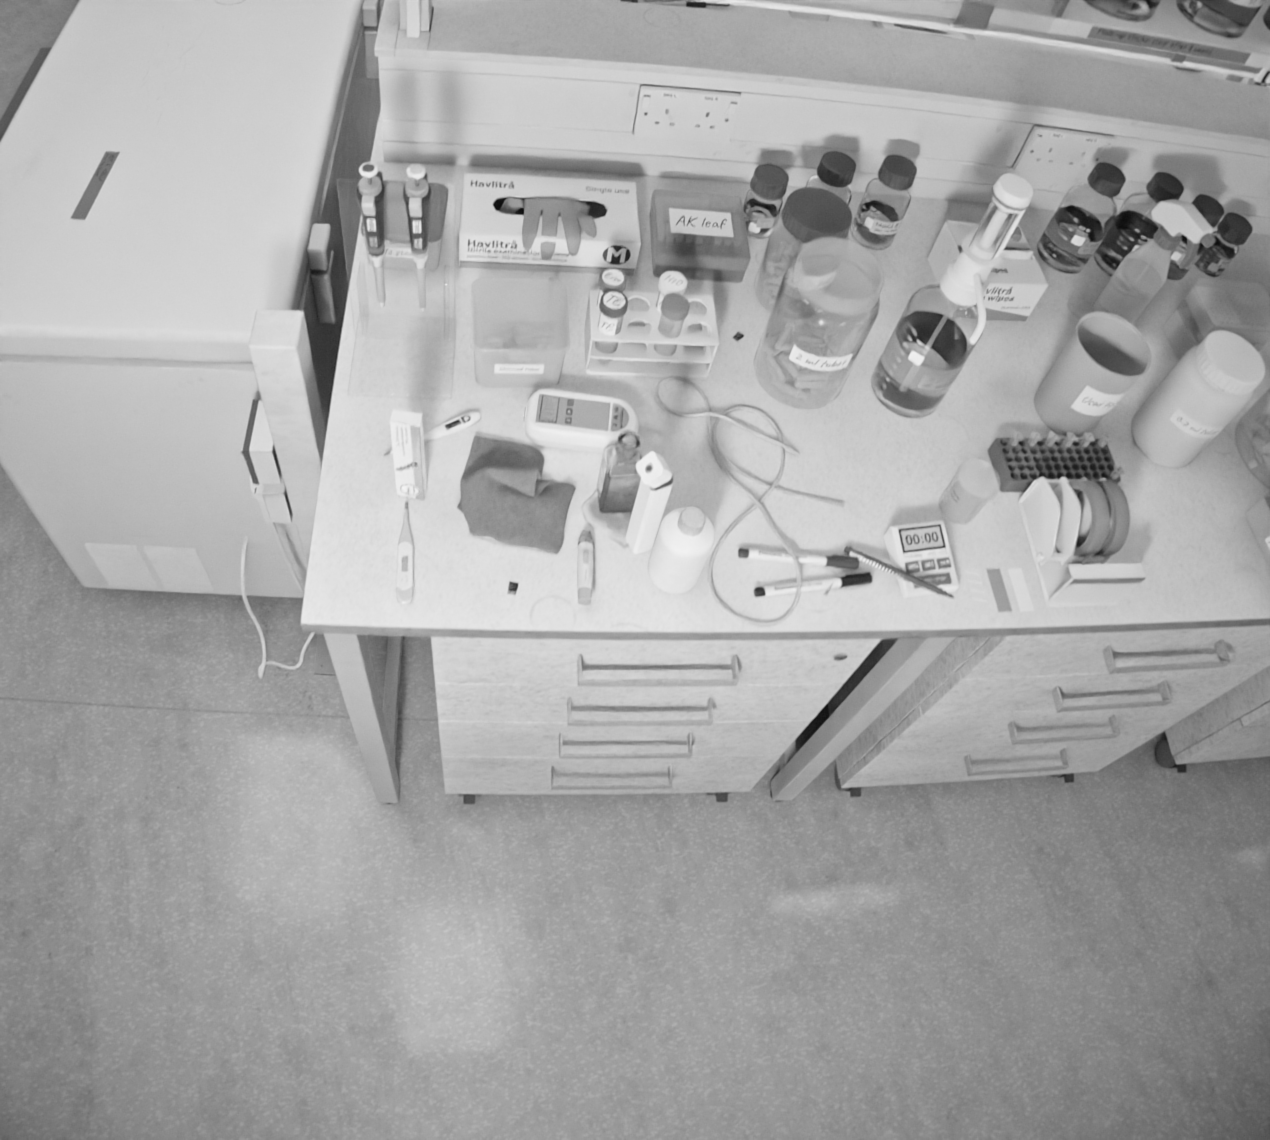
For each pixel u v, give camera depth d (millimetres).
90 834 1685
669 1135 1509
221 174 1509
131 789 1745
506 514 1144
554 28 1376
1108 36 995
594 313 1268
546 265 1390
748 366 1339
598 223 1377
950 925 1759
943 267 1458
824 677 1328
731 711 1421
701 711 1415
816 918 1749
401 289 1353
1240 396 1199
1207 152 1521
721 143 1500
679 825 1832
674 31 1404
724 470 1230
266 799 1770
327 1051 1530
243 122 1587
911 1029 1641
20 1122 1404
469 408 1249
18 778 1723
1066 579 1186
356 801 1791
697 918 1731
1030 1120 1562
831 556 1166
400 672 1878
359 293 1341
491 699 1345
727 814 1853
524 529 1139
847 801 1890
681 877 1773
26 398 1410
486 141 1481
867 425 1303
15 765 1737
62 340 1309
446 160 1508
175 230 1429
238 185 1498
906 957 1718
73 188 1460
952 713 1493
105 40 1691
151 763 1779
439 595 1095
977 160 1536
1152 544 1239
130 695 1850
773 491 1225
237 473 1591
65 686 1841
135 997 1536
